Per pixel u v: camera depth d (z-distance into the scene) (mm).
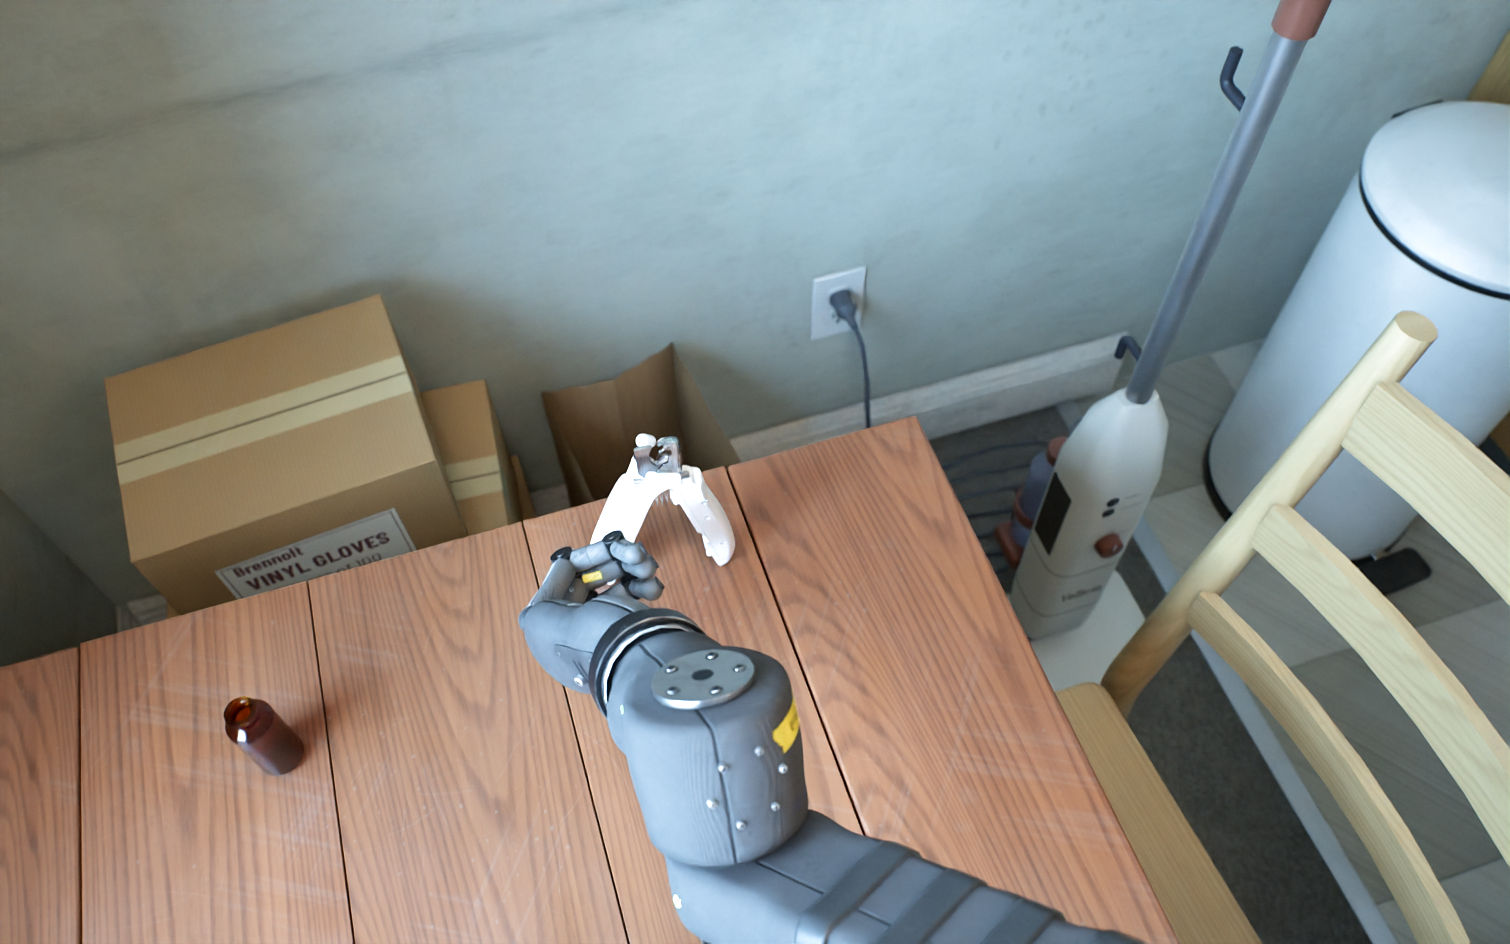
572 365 1450
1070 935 447
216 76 1006
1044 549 1378
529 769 778
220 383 1121
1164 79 1370
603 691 584
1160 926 717
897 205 1401
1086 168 1453
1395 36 1435
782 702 501
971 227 1476
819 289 1472
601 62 1114
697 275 1391
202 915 730
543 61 1094
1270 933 1422
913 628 830
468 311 1322
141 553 1019
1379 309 1324
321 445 1079
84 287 1136
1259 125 879
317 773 778
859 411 1720
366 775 777
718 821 495
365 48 1028
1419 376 1346
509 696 806
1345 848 1476
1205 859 1034
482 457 1252
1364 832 902
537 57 1088
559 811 762
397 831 756
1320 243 1432
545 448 1568
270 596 852
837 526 877
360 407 1103
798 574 855
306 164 1103
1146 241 1615
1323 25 1380
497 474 1239
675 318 1440
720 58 1152
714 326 1475
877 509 885
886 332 1597
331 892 736
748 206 1326
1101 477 1219
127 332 1196
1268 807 1506
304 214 1148
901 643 824
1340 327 1386
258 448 1079
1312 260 1449
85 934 725
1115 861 739
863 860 503
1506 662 1611
